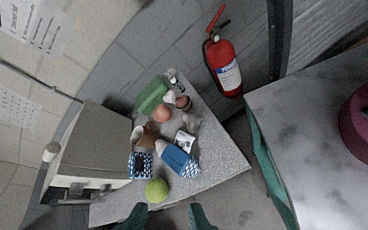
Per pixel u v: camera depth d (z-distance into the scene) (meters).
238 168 0.242
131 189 0.419
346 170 0.120
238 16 0.505
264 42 0.656
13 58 0.320
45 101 0.507
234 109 1.140
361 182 0.106
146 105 0.524
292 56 0.744
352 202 0.104
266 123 0.230
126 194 0.424
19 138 0.582
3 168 0.630
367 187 0.102
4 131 0.500
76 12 0.326
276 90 0.243
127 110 0.739
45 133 0.643
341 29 0.650
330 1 0.462
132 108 0.740
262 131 0.229
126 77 0.577
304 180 0.154
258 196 0.789
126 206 0.396
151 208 0.330
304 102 0.198
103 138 0.421
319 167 0.147
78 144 0.330
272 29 0.592
